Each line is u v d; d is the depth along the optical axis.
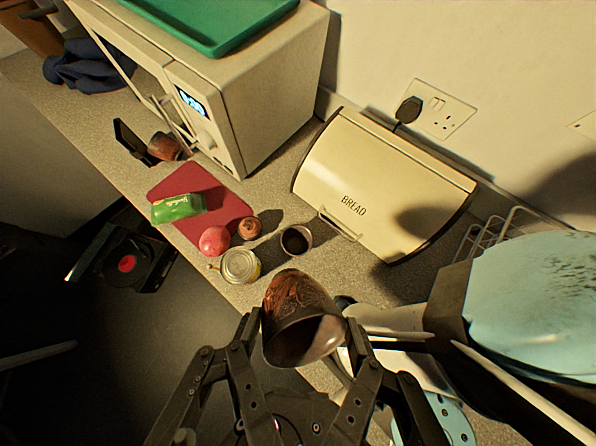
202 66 0.315
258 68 0.334
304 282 0.164
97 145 0.578
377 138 0.436
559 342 0.065
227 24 0.353
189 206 0.452
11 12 0.556
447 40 0.341
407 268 0.475
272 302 0.155
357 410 0.091
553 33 0.271
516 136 0.373
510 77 0.325
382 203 0.395
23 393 1.071
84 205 1.241
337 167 0.417
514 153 0.393
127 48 0.355
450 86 0.383
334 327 0.174
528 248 0.096
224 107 0.331
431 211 0.367
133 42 0.334
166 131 0.604
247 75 0.325
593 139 0.313
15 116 0.811
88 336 1.173
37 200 1.041
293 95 0.466
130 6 0.336
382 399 0.114
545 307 0.071
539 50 0.288
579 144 0.329
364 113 0.527
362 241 0.472
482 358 0.082
